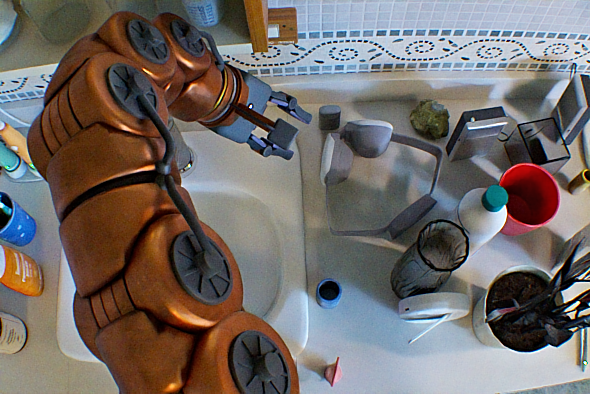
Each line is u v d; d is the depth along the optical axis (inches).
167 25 17.15
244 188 33.90
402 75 34.24
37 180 35.05
